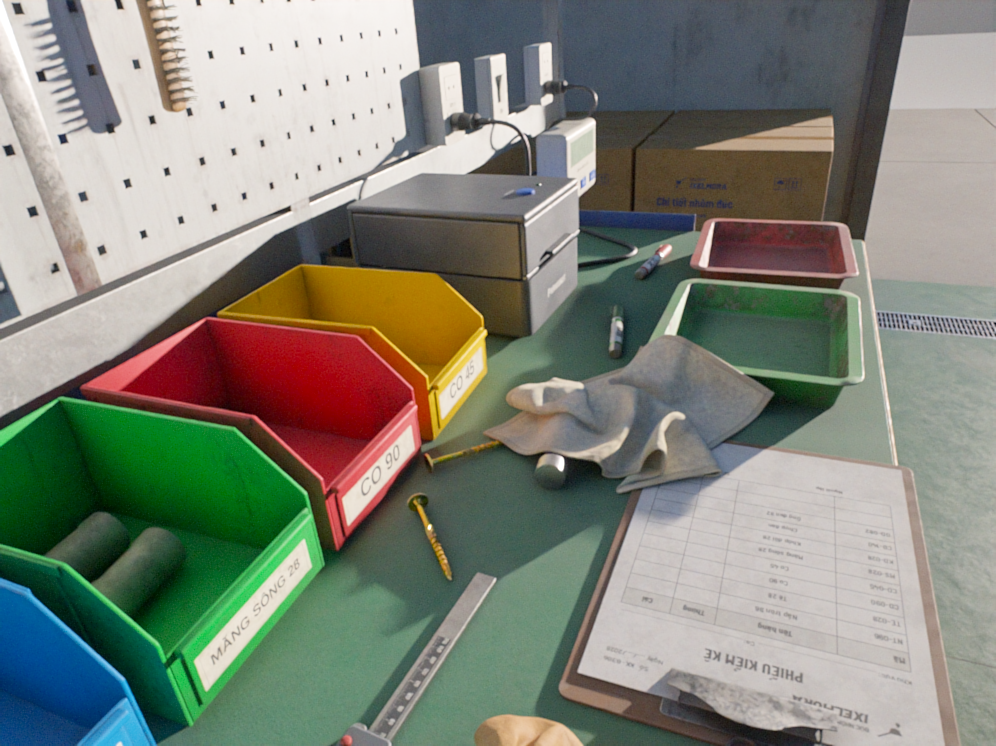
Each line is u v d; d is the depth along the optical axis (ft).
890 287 10.039
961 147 17.561
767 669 1.470
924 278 10.269
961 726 4.170
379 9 3.336
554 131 5.054
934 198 13.812
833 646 1.511
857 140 9.042
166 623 1.674
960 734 4.127
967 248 11.248
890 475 2.016
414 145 3.799
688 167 6.848
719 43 9.126
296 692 1.511
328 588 1.778
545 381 2.662
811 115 7.996
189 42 2.348
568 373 2.707
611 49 9.646
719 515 1.909
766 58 9.007
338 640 1.629
